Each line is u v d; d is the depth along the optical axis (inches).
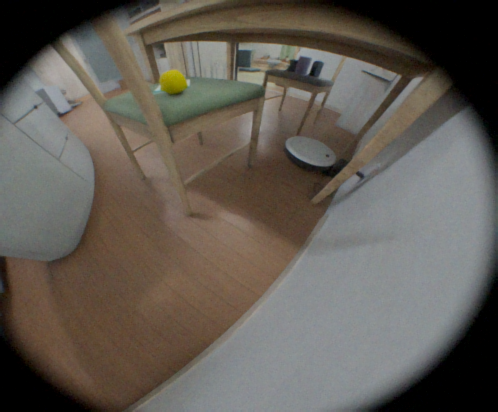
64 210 16.35
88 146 34.25
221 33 17.59
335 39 11.04
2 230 7.86
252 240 21.20
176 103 8.69
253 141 21.26
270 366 5.51
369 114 31.84
